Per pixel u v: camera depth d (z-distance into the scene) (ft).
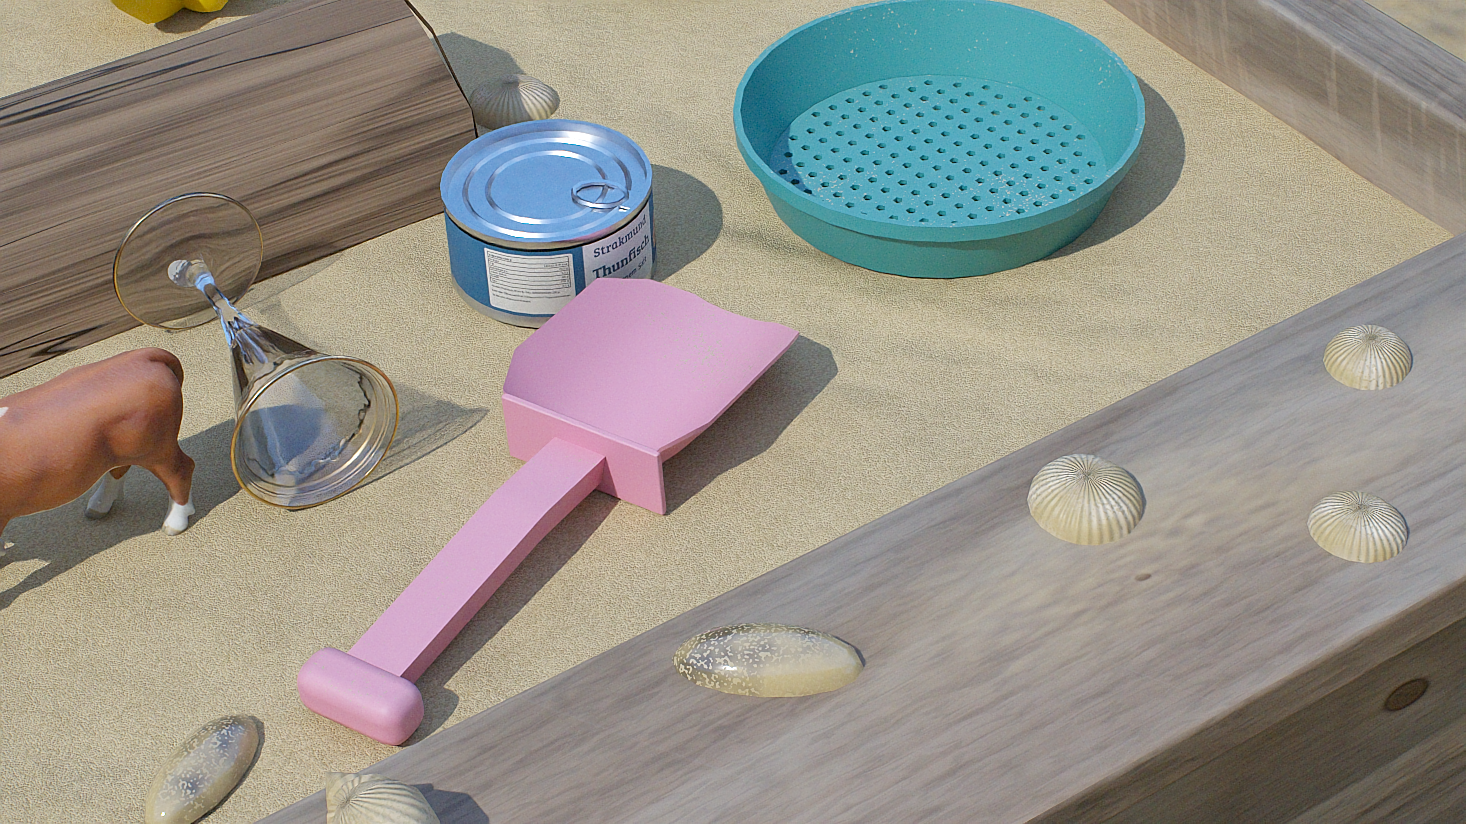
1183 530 2.812
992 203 3.645
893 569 2.779
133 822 2.866
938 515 2.840
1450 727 3.063
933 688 2.648
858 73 3.868
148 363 3.091
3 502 3.016
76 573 3.158
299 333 3.488
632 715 2.632
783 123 3.789
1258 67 3.797
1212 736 2.626
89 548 3.190
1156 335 3.442
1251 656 2.669
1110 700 2.629
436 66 3.658
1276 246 3.569
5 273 3.397
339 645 3.048
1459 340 3.038
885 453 3.273
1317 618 2.707
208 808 2.862
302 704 2.980
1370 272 3.523
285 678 3.010
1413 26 5.014
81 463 3.041
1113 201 3.660
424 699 2.981
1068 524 2.798
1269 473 2.876
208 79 3.579
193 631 3.077
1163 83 3.880
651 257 3.533
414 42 3.658
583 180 3.509
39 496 3.035
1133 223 3.619
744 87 3.693
